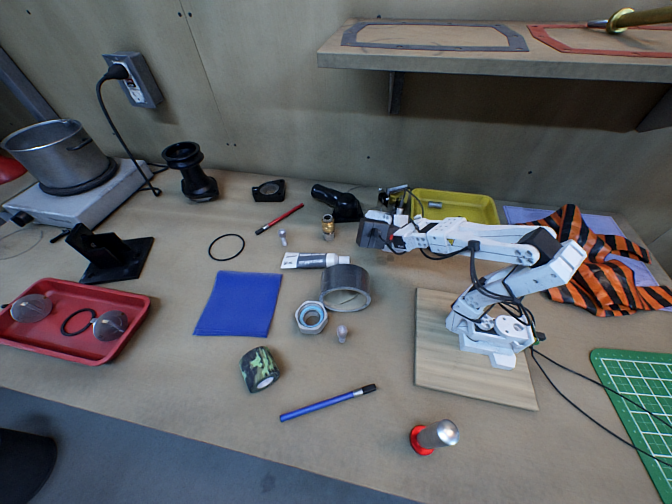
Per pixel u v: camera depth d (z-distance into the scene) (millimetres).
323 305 486
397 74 537
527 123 564
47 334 482
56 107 784
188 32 563
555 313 495
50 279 530
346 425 385
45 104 770
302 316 469
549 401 401
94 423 1142
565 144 580
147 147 831
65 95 746
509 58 302
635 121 522
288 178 797
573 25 407
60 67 684
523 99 532
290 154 744
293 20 510
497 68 310
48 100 771
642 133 535
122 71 591
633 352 444
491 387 404
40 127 656
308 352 455
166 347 465
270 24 523
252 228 658
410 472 350
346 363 442
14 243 638
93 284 552
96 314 507
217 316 495
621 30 359
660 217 664
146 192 763
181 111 710
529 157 617
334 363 443
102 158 691
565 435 373
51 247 627
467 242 319
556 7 428
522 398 394
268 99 637
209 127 730
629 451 360
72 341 473
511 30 392
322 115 640
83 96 737
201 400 410
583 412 388
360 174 747
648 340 459
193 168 663
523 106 542
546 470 349
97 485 1009
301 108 638
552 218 642
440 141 630
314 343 465
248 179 797
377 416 392
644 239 721
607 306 486
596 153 581
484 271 561
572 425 381
